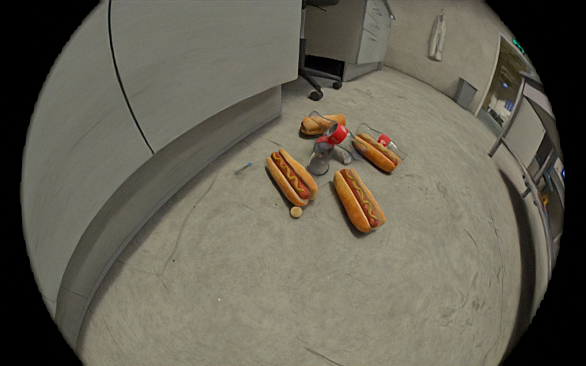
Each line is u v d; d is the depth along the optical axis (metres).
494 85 3.942
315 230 0.315
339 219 0.330
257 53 0.274
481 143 0.751
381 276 0.258
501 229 0.288
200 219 0.317
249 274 0.259
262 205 0.345
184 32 0.132
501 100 5.976
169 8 0.078
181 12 0.099
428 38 1.282
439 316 0.186
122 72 0.095
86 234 0.145
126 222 0.247
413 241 0.298
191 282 0.238
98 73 0.061
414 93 1.111
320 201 0.355
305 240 0.302
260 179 0.387
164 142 0.222
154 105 0.172
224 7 0.142
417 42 1.485
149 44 0.102
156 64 0.134
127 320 0.150
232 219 0.322
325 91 0.774
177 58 0.156
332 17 0.614
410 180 0.407
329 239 0.304
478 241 0.278
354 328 0.203
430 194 0.380
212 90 0.250
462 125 0.875
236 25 0.189
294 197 0.314
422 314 0.199
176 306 0.205
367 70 1.298
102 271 0.186
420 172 0.432
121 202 0.224
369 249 0.291
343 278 0.259
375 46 0.934
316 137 0.496
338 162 0.432
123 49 0.073
